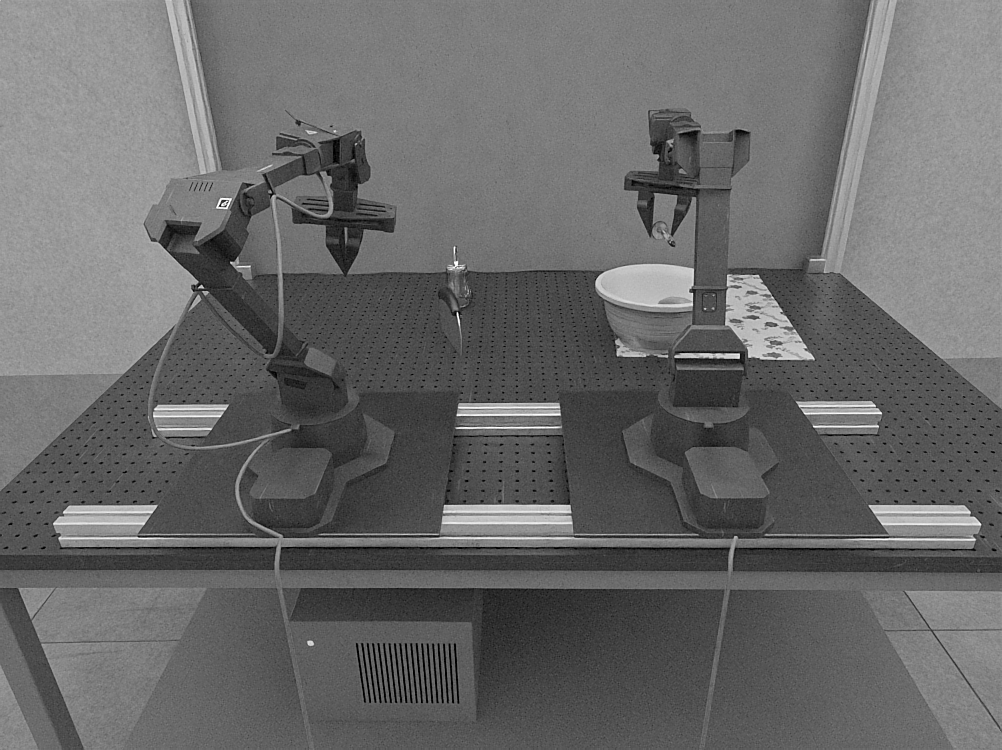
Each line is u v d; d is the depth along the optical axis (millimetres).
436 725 1451
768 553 948
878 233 1948
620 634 1647
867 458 1135
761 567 955
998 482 1074
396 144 1811
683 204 1355
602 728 1437
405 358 1488
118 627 2016
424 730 1442
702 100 1746
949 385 1338
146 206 1918
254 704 1504
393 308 1732
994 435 1186
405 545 970
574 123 1775
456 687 1412
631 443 1083
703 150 975
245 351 1534
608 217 1876
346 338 1583
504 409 1219
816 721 1443
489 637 1647
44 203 1915
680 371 1002
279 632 1674
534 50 1709
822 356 1455
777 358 1446
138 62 1761
